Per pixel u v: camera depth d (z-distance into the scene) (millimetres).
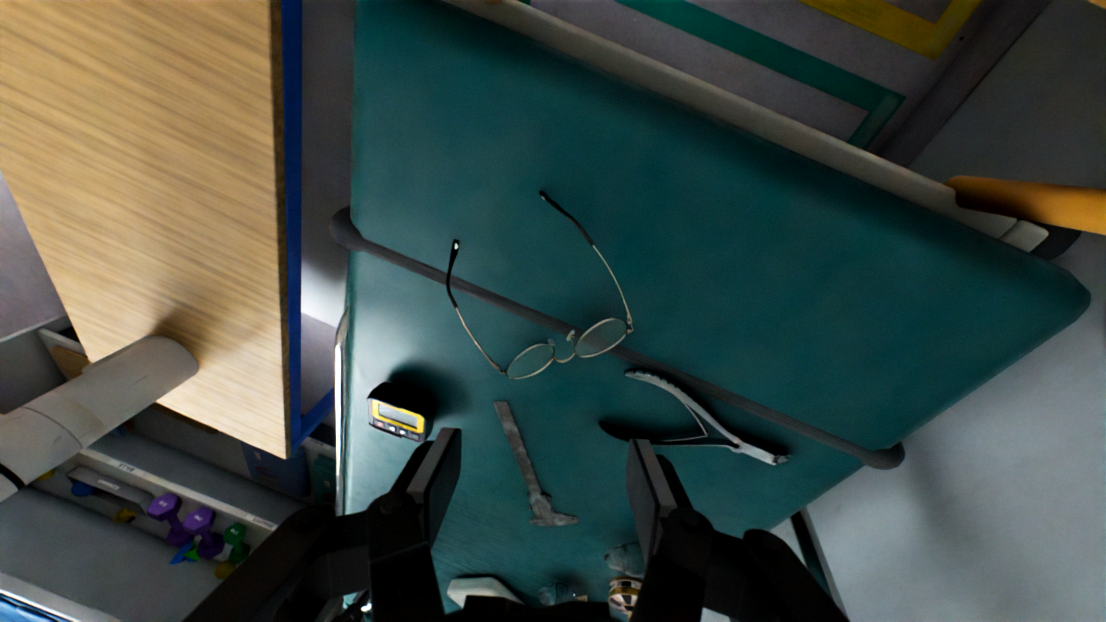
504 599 79
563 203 286
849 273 270
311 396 1549
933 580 395
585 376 372
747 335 312
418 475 113
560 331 348
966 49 626
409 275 351
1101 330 349
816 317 292
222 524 1317
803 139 313
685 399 342
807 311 291
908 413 319
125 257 568
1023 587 333
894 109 694
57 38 406
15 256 1466
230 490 1748
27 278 1525
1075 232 312
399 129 282
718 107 313
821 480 379
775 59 691
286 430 742
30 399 1563
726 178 254
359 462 546
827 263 269
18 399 1525
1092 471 321
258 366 643
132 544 1503
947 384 298
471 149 279
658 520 109
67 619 970
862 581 461
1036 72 502
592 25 721
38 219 563
